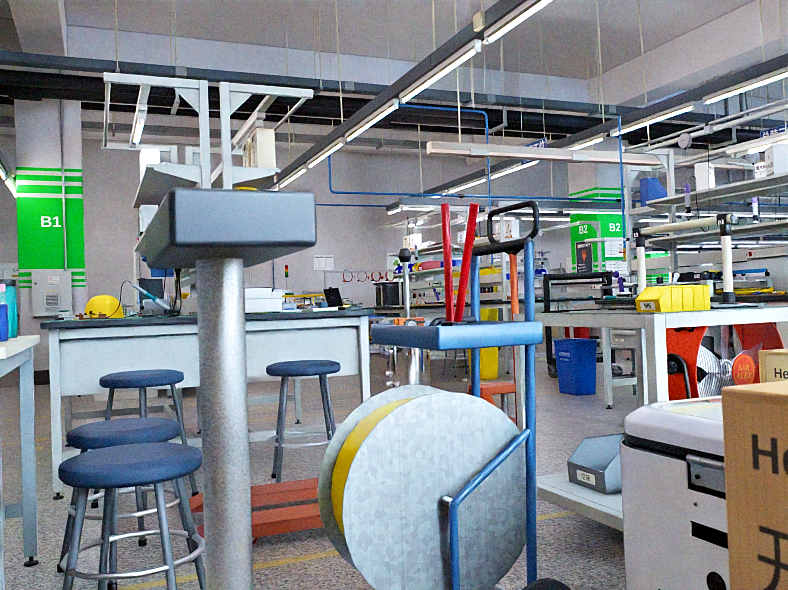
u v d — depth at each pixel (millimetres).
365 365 3752
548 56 10941
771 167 4483
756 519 500
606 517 2227
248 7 8782
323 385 3451
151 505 3031
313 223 508
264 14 9008
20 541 2605
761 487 496
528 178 16838
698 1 9086
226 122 3497
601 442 2677
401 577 1570
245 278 14266
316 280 14817
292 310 3874
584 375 5991
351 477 1534
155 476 1697
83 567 2312
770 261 4696
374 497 1552
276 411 5687
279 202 499
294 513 2533
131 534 1971
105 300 4200
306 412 5574
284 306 3878
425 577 1592
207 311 582
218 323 581
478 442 1652
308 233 506
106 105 3712
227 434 580
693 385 3272
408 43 10186
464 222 9380
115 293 13346
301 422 5094
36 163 8724
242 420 589
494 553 1659
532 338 1592
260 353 3596
